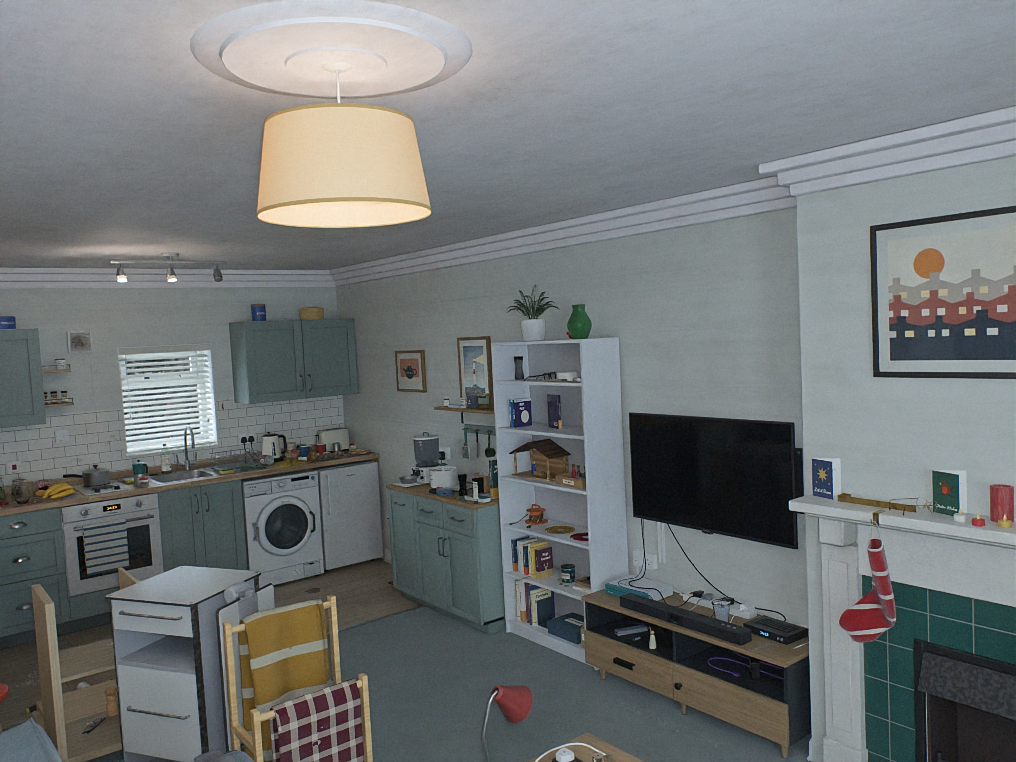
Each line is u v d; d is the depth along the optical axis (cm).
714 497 386.0
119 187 304.5
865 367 304.2
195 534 580.9
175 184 304.3
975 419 275.0
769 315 369.1
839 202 307.1
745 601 392.1
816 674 330.9
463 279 556.7
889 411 298.3
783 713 331.5
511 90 208.0
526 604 491.3
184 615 313.6
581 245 462.4
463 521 500.3
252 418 666.3
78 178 285.3
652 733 366.5
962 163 270.4
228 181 303.8
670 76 203.2
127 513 550.3
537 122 241.2
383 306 646.6
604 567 439.3
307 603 298.9
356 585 610.9
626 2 155.4
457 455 579.8
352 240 501.8
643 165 314.2
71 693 413.3
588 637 422.3
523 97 214.8
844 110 245.8
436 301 585.5
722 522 383.5
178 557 574.6
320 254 572.2
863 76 211.7
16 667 483.7
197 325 637.7
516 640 485.5
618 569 446.0
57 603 527.9
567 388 478.0
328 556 641.5
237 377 646.7
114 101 200.1
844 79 213.5
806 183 314.8
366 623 527.9
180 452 631.4
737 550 393.5
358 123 162.1
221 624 312.0
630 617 439.2
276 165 164.0
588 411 429.8
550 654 461.8
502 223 459.5
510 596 499.5
